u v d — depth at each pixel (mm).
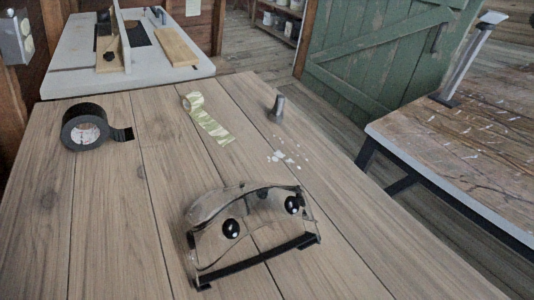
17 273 223
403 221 246
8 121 469
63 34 982
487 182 370
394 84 1123
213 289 210
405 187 768
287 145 401
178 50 769
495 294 204
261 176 348
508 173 386
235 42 2760
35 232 273
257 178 346
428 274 208
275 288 204
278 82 1941
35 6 927
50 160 396
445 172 385
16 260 236
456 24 834
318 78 1680
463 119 501
